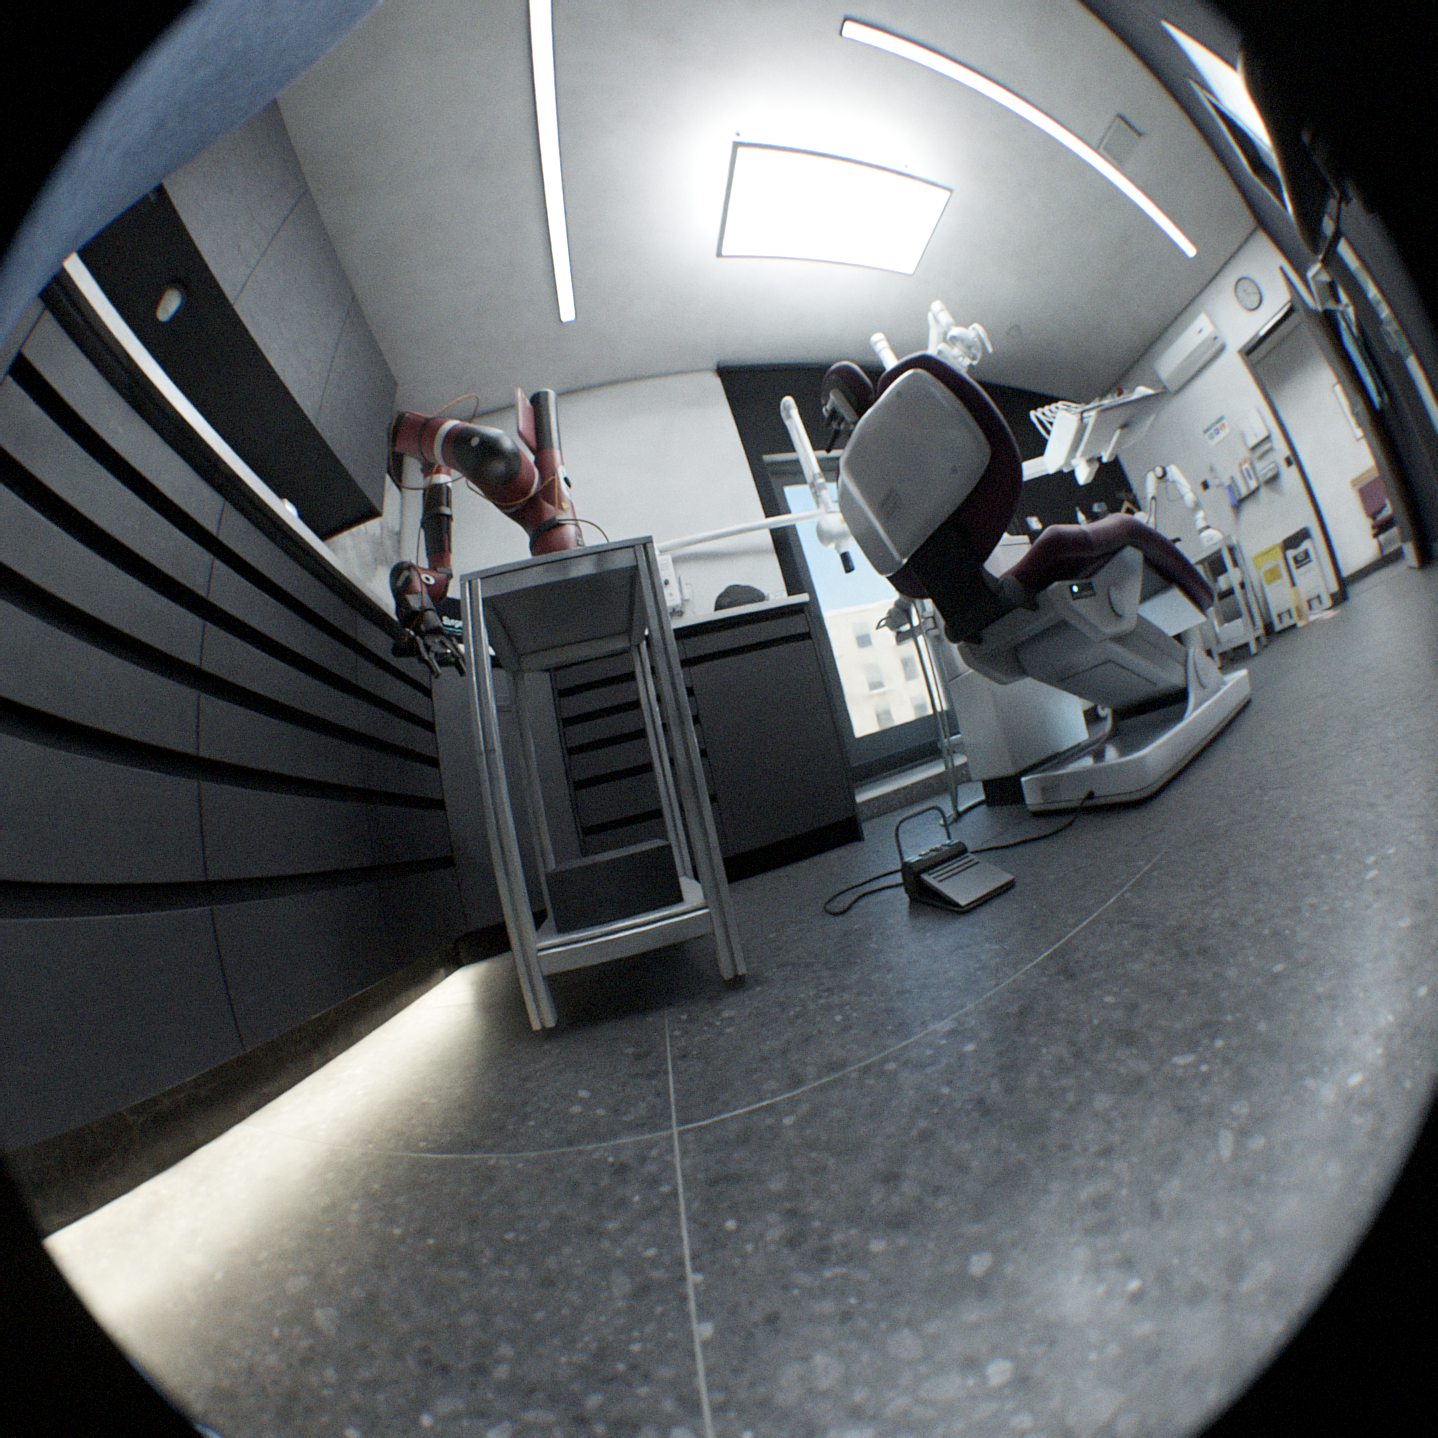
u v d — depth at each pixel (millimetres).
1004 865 864
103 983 149
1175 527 2894
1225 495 2188
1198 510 1947
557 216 1523
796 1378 105
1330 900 137
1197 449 2348
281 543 675
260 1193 192
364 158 831
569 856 1658
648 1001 783
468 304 1815
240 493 515
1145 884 461
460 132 947
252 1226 143
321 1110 399
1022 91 783
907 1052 409
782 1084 431
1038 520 2939
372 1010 755
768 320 2480
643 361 2610
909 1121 304
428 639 1014
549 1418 79
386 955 810
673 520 2567
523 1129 413
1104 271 1805
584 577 852
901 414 923
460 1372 98
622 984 908
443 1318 140
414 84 639
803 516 2486
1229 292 1235
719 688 1871
